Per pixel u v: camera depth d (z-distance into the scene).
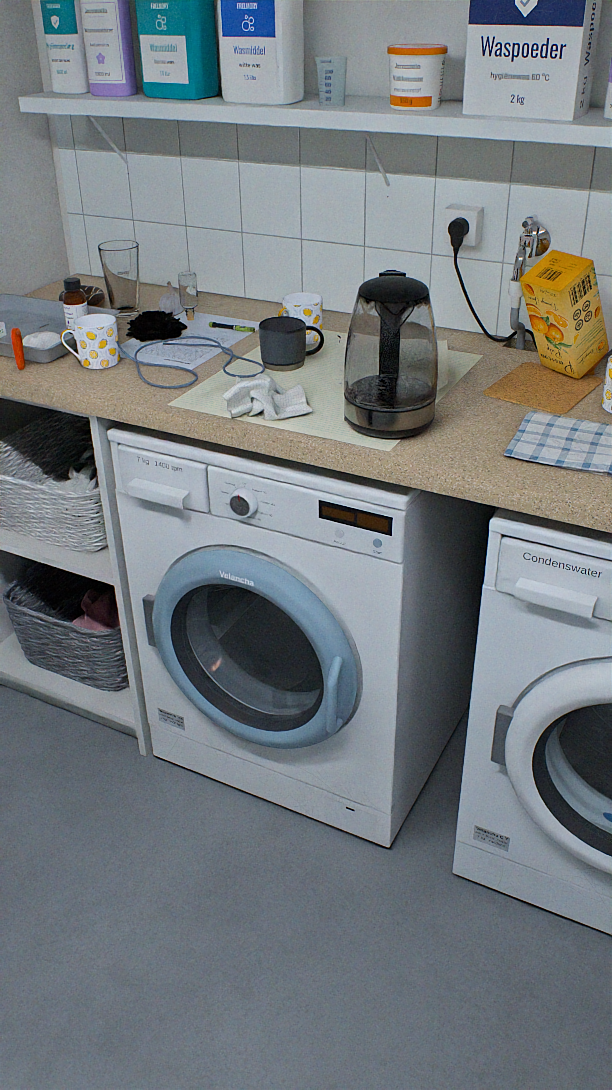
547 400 1.622
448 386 1.687
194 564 1.727
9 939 1.775
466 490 1.402
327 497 1.551
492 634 1.531
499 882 1.818
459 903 1.829
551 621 1.464
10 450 2.163
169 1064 1.566
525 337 1.881
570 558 1.388
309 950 1.747
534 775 1.585
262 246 2.064
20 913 1.824
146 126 2.054
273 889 1.865
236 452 1.636
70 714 2.312
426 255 1.896
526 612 1.478
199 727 2.027
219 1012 1.644
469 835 1.790
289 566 1.682
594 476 1.388
